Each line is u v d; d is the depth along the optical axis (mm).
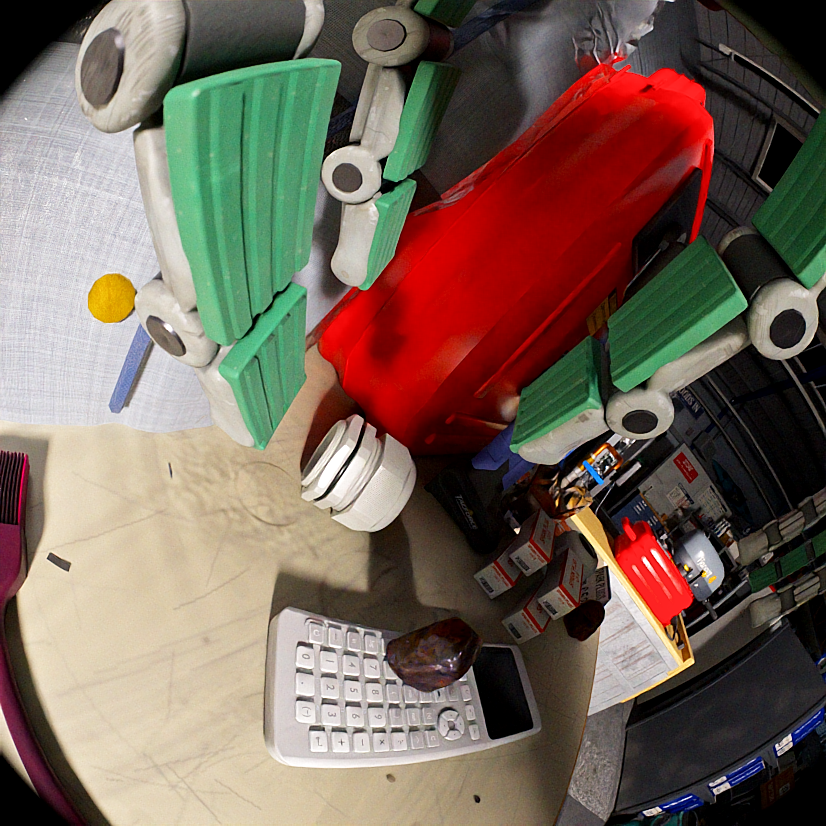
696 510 5594
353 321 307
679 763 758
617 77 155
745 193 2909
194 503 151
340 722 102
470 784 111
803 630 3608
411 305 268
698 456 9428
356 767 90
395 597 203
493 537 298
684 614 1136
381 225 73
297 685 106
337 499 190
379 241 77
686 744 865
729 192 3319
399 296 271
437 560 260
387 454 204
